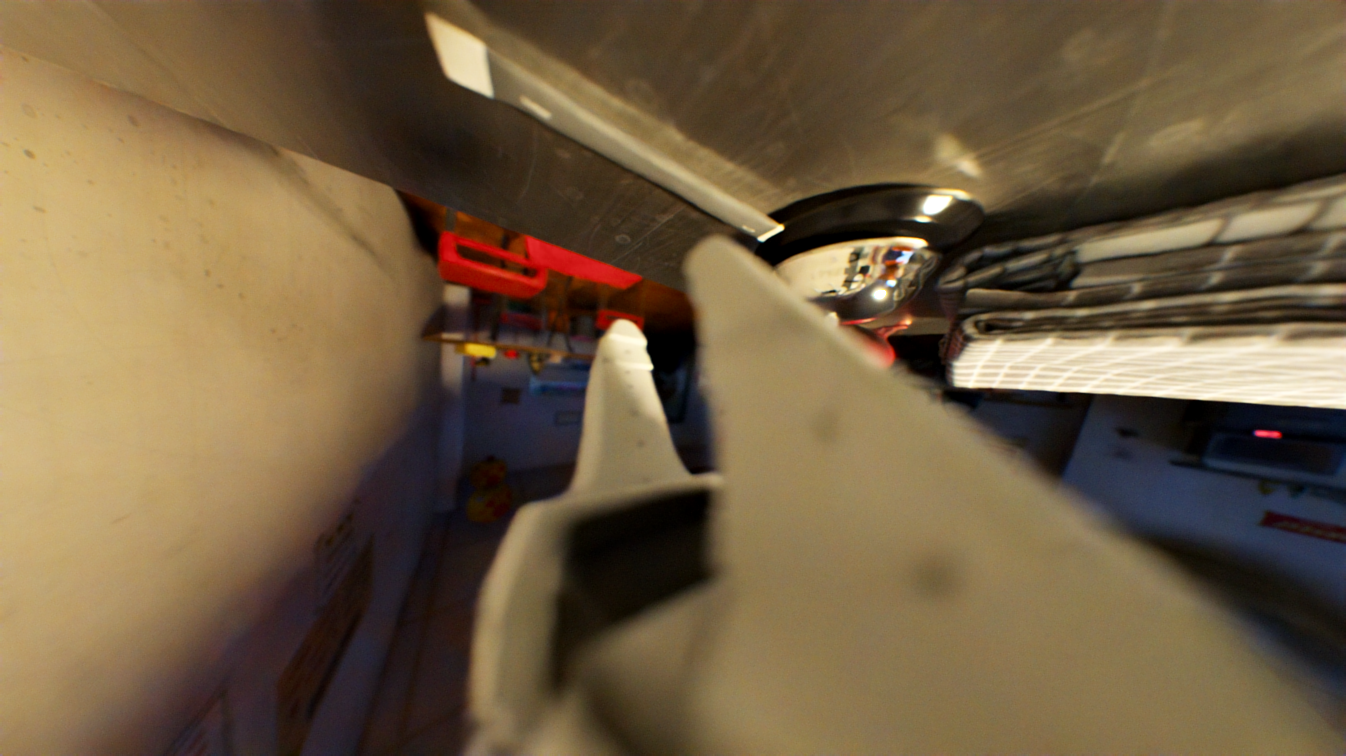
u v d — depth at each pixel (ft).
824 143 0.225
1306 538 6.403
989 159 0.225
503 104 0.217
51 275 0.685
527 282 2.907
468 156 0.278
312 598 1.948
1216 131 0.187
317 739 2.168
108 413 0.808
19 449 0.656
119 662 0.879
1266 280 0.211
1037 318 0.297
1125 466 8.006
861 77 0.175
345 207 1.994
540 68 0.187
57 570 0.731
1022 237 0.326
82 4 0.175
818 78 0.178
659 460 0.181
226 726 1.296
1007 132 0.201
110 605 0.846
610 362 0.210
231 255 1.152
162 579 0.984
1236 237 0.218
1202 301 0.231
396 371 3.436
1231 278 0.219
